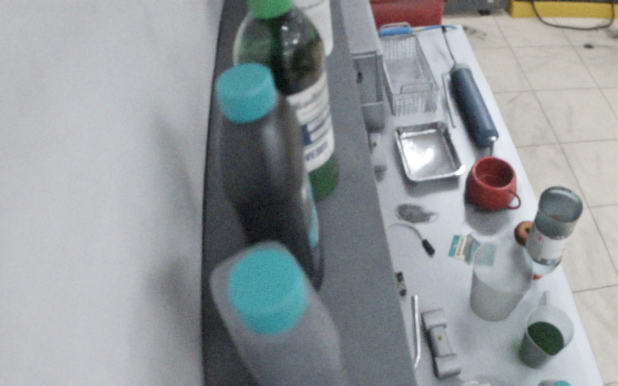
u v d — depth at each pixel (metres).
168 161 0.471
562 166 2.526
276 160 0.376
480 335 1.110
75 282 0.265
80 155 0.281
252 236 0.438
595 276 2.239
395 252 1.200
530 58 2.930
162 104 0.460
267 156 0.372
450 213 1.253
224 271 0.329
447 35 1.591
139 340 0.352
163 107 0.463
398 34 1.569
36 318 0.217
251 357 0.302
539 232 1.009
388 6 1.622
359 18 1.212
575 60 2.944
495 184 1.291
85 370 0.262
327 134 0.523
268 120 0.364
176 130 0.505
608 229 2.357
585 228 2.355
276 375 0.314
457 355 1.046
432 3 1.640
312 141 0.507
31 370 0.205
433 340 1.075
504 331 1.115
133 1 0.373
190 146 0.558
